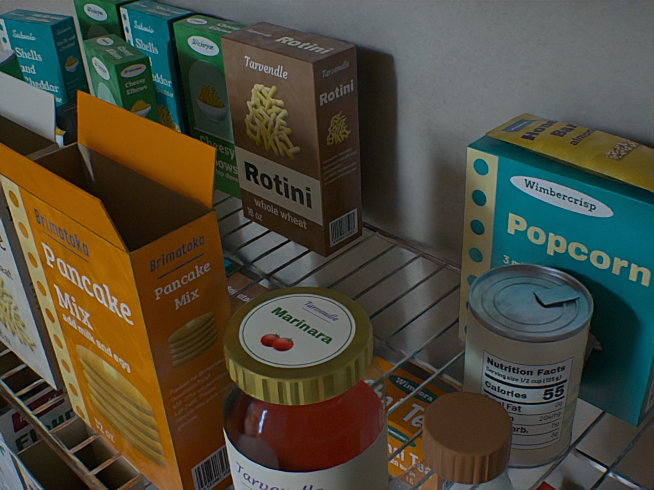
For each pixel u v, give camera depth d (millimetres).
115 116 464
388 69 693
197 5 858
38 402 891
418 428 739
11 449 849
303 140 678
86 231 412
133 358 444
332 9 711
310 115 657
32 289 552
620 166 470
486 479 280
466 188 548
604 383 536
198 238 415
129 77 695
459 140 669
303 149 683
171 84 831
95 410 540
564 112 583
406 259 787
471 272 580
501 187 526
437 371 594
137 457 519
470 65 627
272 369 360
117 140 468
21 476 909
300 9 742
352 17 698
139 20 822
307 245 742
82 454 924
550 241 516
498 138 523
